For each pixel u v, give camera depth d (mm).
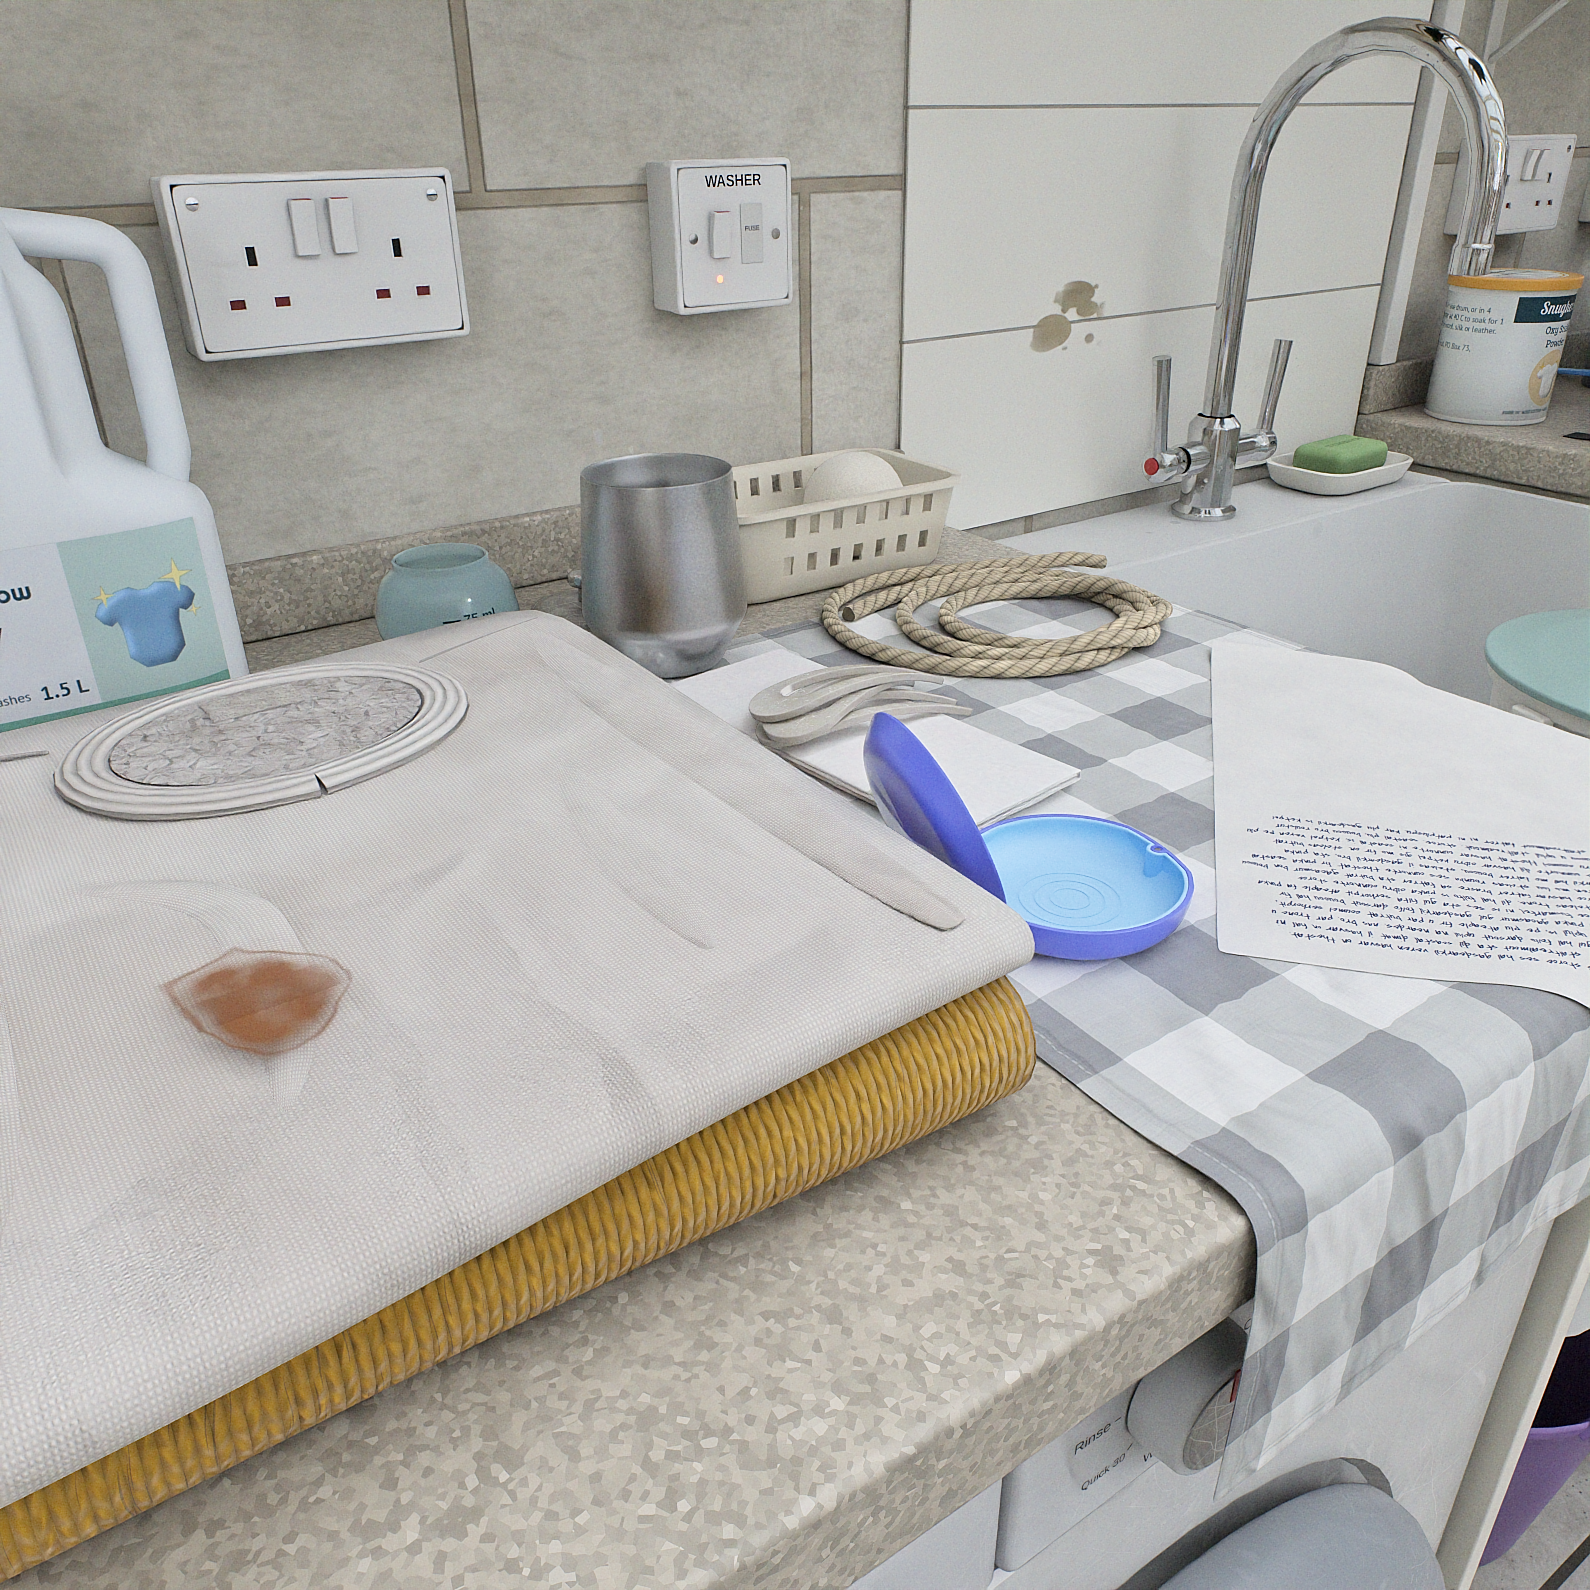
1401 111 1128
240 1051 300
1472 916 457
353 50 663
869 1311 311
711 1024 309
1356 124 1101
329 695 466
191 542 594
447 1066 295
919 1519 293
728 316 841
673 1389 292
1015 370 989
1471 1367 654
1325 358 1197
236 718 449
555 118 732
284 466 720
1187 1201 341
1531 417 1195
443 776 419
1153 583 988
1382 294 1214
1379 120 1116
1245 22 988
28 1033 306
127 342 579
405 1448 280
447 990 321
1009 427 1007
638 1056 298
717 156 795
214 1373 232
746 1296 315
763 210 791
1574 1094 429
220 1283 240
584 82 734
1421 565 1193
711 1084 295
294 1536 263
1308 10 1020
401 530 772
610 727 451
